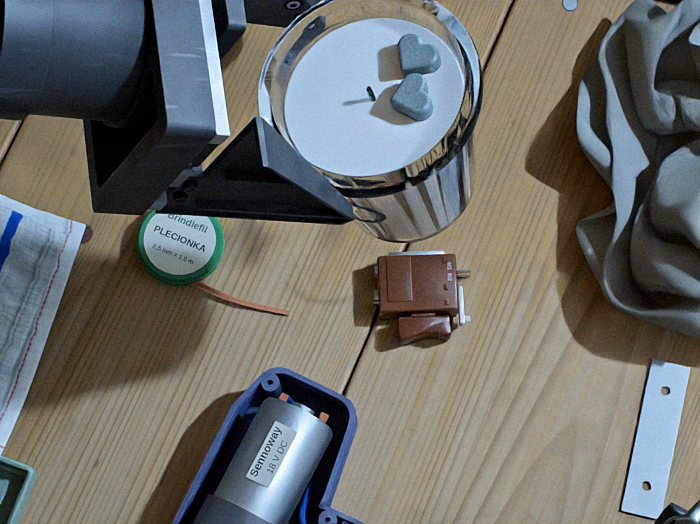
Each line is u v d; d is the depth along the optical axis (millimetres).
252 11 707
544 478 879
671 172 883
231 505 822
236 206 664
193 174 638
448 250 911
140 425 886
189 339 898
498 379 893
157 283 906
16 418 879
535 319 901
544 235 913
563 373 893
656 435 883
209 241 899
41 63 587
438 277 889
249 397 864
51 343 897
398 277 889
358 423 886
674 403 887
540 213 917
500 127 930
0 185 920
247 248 911
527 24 946
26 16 581
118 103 613
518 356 896
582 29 945
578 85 936
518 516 874
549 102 934
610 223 901
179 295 904
